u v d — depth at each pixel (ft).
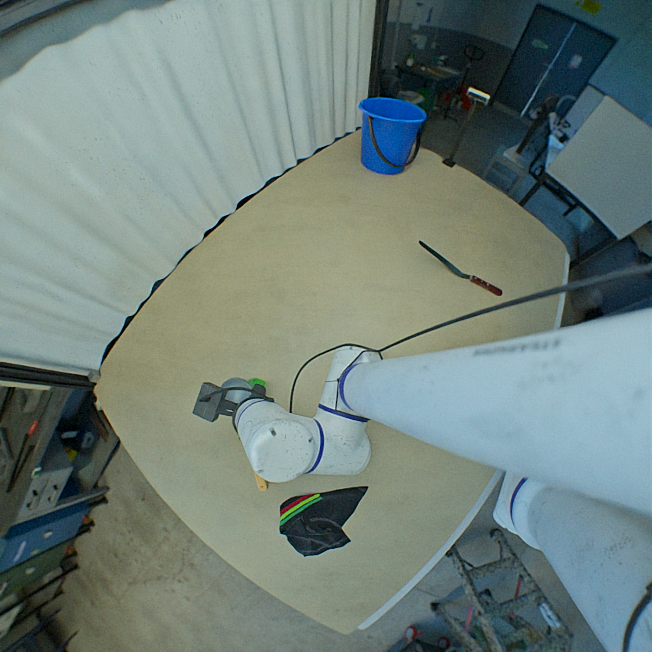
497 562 2.519
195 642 2.334
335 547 1.451
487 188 2.714
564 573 0.286
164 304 2.153
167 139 1.293
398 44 4.416
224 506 1.566
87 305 1.553
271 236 2.376
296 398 1.874
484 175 6.000
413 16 3.581
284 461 0.897
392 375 0.670
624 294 3.807
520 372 0.273
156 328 2.070
